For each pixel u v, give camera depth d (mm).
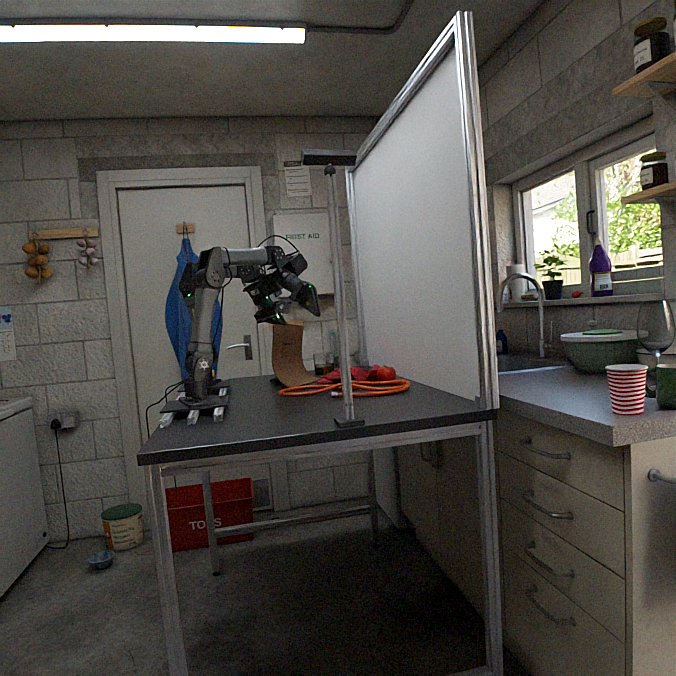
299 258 1693
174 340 2828
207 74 2300
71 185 2653
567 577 1155
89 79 2233
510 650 1588
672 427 947
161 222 2788
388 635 1733
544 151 2008
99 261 2702
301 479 2990
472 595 1858
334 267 1114
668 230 1458
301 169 2906
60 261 2662
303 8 1851
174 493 2806
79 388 2709
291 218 2759
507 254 2475
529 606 1335
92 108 2535
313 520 2326
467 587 1899
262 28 1910
